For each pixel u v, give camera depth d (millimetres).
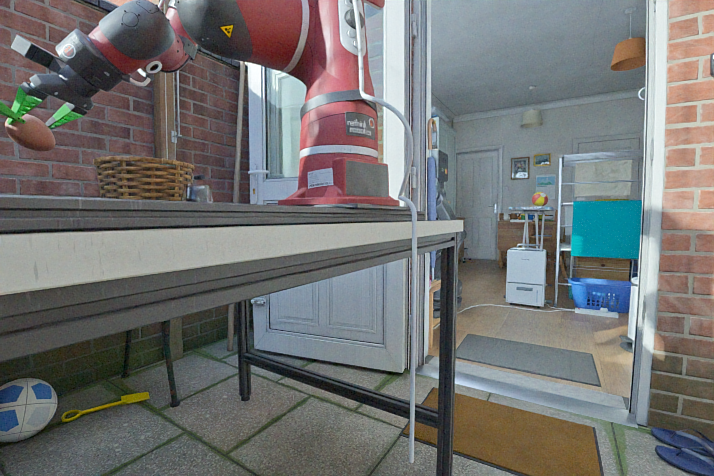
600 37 3395
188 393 1484
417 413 986
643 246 1237
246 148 2289
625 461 1039
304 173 531
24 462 1025
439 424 950
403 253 609
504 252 5355
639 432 1181
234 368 1742
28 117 577
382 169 541
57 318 195
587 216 2713
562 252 5011
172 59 667
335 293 1753
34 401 1113
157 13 569
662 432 1149
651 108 1199
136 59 584
